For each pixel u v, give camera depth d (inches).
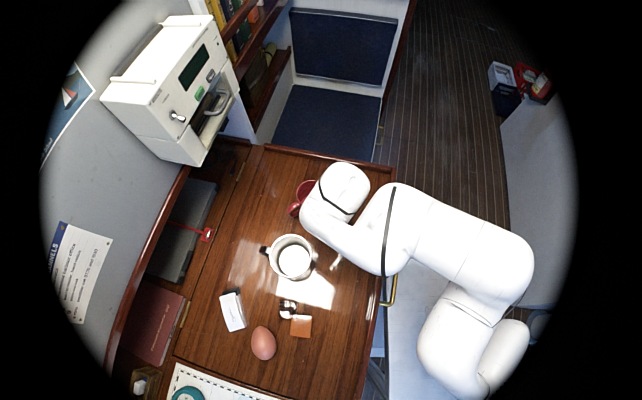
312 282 24.57
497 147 66.56
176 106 12.71
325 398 20.20
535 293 42.50
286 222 27.30
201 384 20.90
